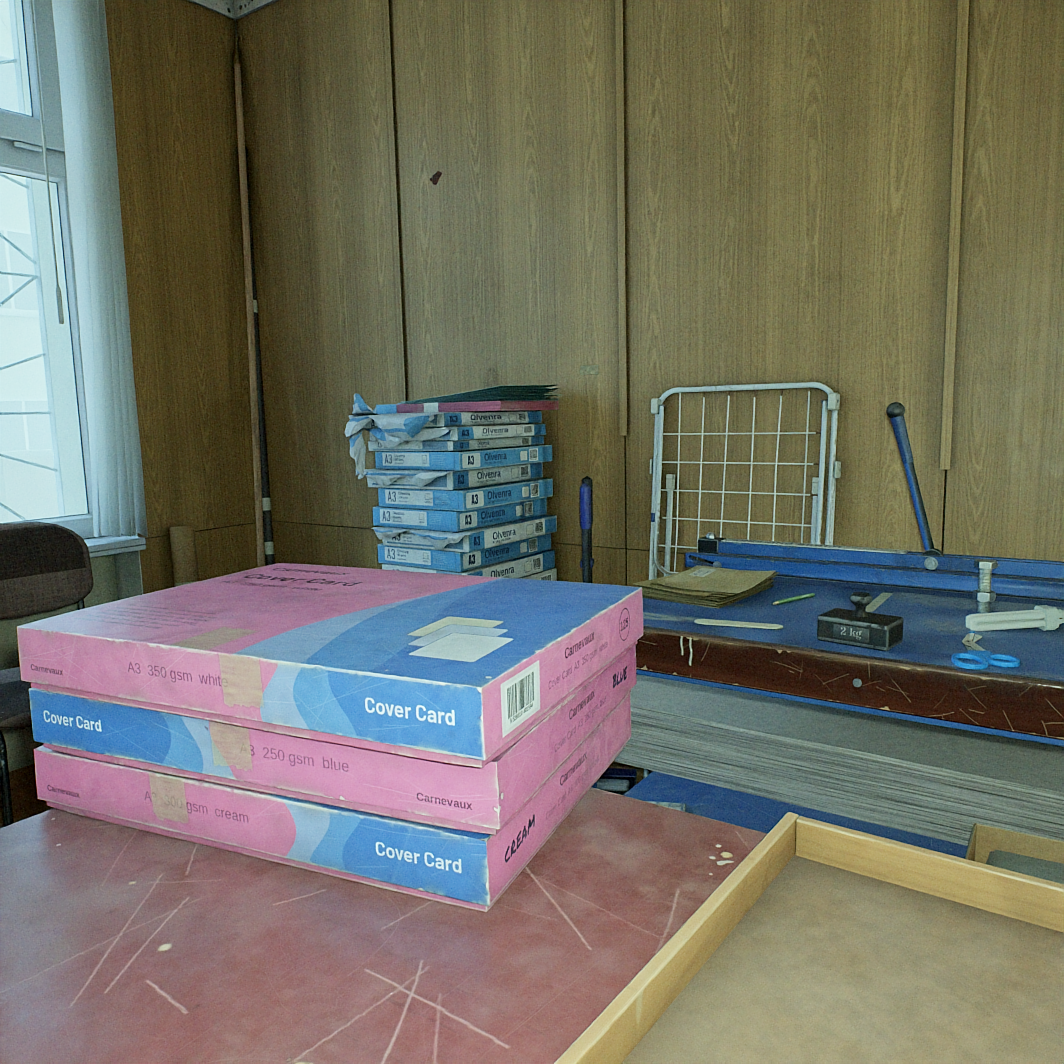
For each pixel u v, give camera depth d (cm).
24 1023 47.9
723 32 206.5
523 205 245.4
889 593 157.2
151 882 62.5
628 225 227.6
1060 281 174.2
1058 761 144.6
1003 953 51.0
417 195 267.1
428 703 54.2
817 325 203.1
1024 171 175.2
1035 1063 42.3
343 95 279.4
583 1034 41.3
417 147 264.6
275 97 297.6
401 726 55.4
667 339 225.6
